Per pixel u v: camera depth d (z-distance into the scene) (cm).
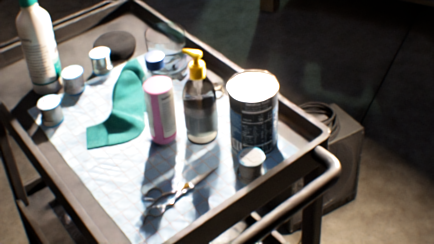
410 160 219.7
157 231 88.2
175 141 104.5
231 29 306.8
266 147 98.5
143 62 126.1
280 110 108.0
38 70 115.5
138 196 94.3
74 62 128.3
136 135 106.1
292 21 308.7
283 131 104.6
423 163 217.9
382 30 294.9
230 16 318.0
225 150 101.6
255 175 93.3
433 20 298.9
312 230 111.0
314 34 296.7
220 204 87.5
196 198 93.0
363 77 264.0
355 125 190.1
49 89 118.3
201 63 96.7
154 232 88.1
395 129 234.3
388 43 284.9
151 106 98.3
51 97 110.8
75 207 89.2
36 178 148.5
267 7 317.7
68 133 108.6
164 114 99.0
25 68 127.8
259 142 97.3
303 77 267.5
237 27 308.0
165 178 97.2
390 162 219.6
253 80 97.7
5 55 129.0
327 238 193.5
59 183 93.7
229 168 97.9
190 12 325.0
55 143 106.5
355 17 307.2
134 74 118.3
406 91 253.5
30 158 104.1
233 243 81.8
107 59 122.2
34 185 148.7
